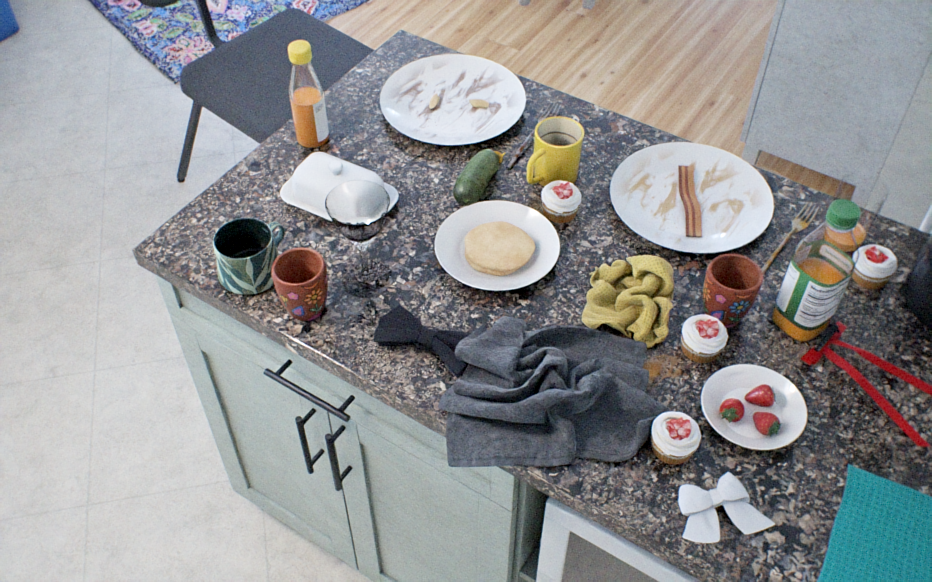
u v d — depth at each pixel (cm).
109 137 318.3
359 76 188.3
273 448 191.3
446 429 135.8
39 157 312.1
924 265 143.3
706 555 123.2
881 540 124.3
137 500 231.7
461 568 176.7
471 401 135.3
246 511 229.6
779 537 124.8
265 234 153.0
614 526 128.1
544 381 134.4
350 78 187.9
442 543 174.1
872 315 148.6
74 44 352.1
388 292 152.3
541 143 160.8
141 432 244.1
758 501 128.1
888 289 152.0
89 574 219.6
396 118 177.4
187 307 169.7
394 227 161.6
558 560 152.8
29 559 222.1
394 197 164.1
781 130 283.8
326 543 208.7
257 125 251.0
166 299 170.6
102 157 311.9
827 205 164.3
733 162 168.7
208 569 220.2
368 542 193.3
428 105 181.6
